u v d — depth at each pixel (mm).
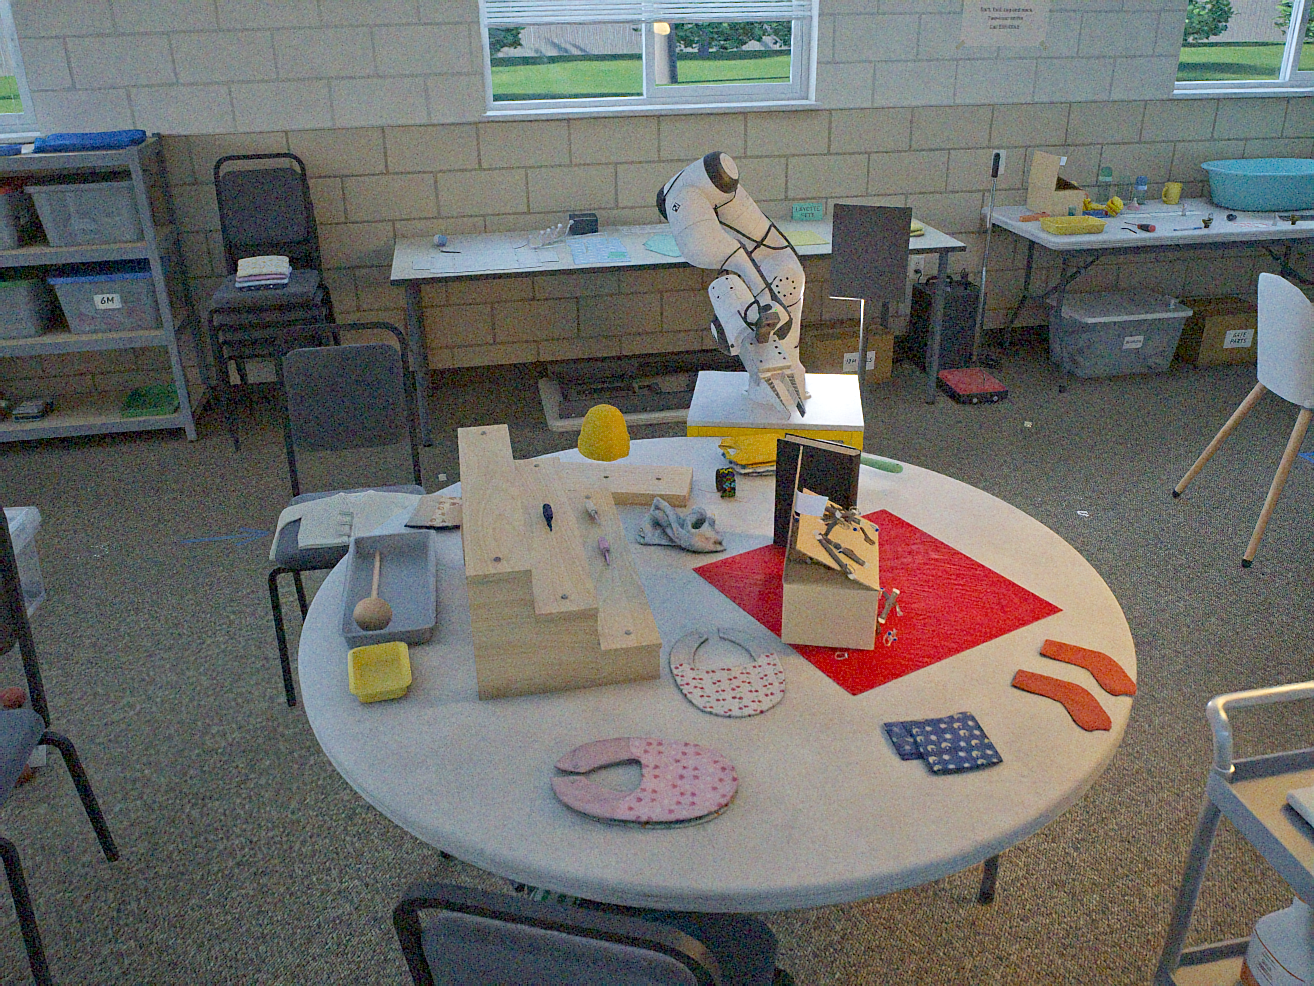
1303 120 5512
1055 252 5570
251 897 2371
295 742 2854
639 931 1114
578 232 4888
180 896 2374
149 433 4810
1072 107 5258
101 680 3114
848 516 1966
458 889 1166
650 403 4813
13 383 4881
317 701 1782
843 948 2228
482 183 4900
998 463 4393
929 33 4983
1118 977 2149
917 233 4787
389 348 3095
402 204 4872
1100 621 1966
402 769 1627
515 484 1931
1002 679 1811
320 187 4776
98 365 4919
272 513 4074
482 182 4898
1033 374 5342
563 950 1170
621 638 1773
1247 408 3807
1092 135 5338
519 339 5240
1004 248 5508
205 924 2303
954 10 4960
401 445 4644
